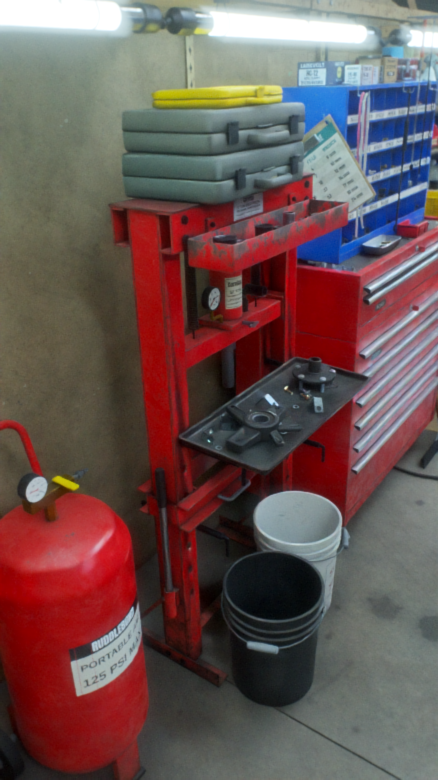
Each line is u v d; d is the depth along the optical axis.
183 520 1.845
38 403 1.910
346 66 2.172
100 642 1.465
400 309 2.496
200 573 2.502
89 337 2.022
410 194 2.689
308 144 2.142
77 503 1.544
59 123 1.746
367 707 1.950
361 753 1.819
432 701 1.962
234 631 1.907
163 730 1.902
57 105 1.727
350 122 2.089
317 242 2.279
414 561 2.526
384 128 2.425
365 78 2.176
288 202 1.847
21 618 1.393
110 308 2.070
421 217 2.866
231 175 1.484
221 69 2.256
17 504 1.933
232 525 2.717
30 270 1.777
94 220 1.929
